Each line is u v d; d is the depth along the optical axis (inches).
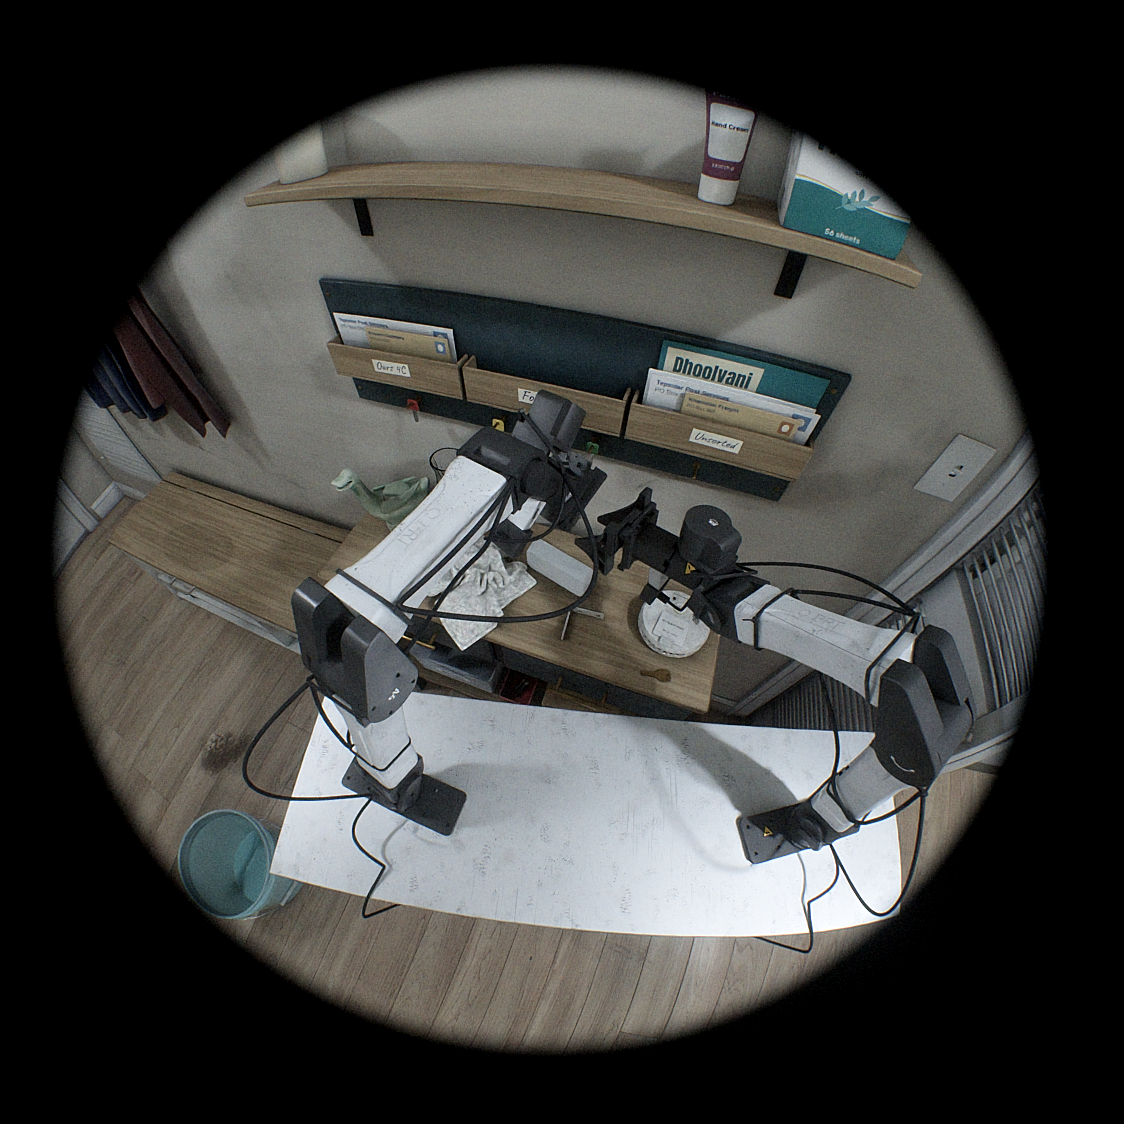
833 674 16.48
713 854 24.26
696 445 25.72
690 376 23.82
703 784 26.59
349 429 39.39
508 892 23.16
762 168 15.42
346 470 31.68
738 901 22.73
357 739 18.11
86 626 65.77
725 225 14.20
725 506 31.35
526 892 23.18
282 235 25.03
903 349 18.87
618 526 22.88
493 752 27.66
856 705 36.60
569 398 26.21
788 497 28.68
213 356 37.24
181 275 29.94
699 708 30.36
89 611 67.54
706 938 45.05
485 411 31.45
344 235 24.03
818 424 23.37
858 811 18.19
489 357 27.61
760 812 25.55
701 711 30.36
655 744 28.03
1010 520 22.90
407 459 40.04
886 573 30.55
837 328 19.48
